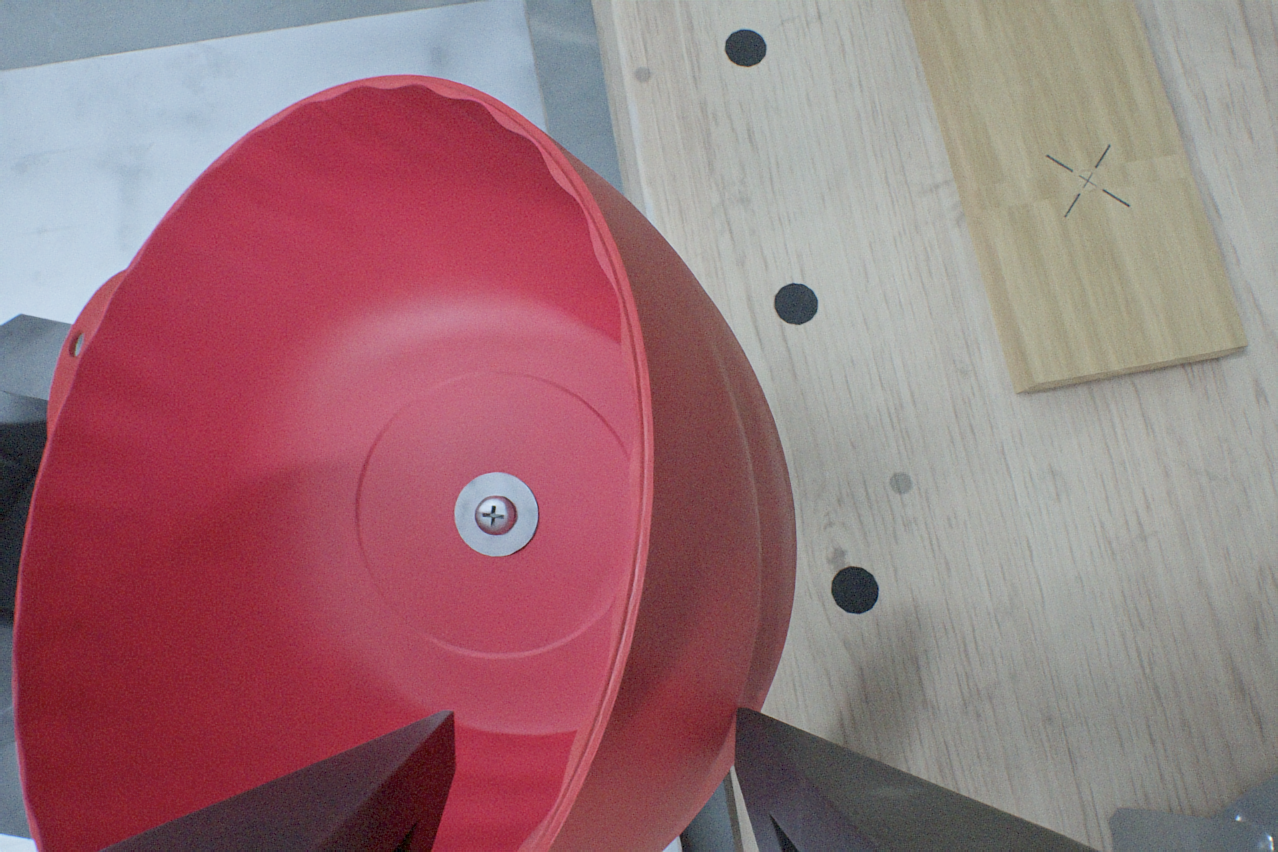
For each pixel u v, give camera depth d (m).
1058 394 0.392
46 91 0.442
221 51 0.449
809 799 0.105
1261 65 0.426
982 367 0.394
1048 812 0.359
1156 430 0.390
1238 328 0.381
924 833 0.089
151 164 0.436
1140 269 0.385
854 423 0.387
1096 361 0.377
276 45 0.450
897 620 0.372
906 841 0.087
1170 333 0.380
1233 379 0.396
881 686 0.366
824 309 0.397
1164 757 0.364
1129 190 0.392
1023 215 0.388
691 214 0.404
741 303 0.396
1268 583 0.379
